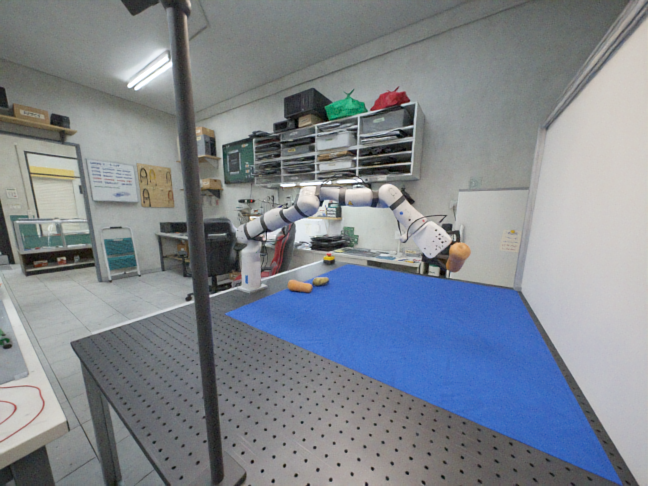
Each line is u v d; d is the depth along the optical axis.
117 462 0.796
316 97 2.288
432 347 0.700
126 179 3.740
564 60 1.632
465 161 2.034
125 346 0.683
